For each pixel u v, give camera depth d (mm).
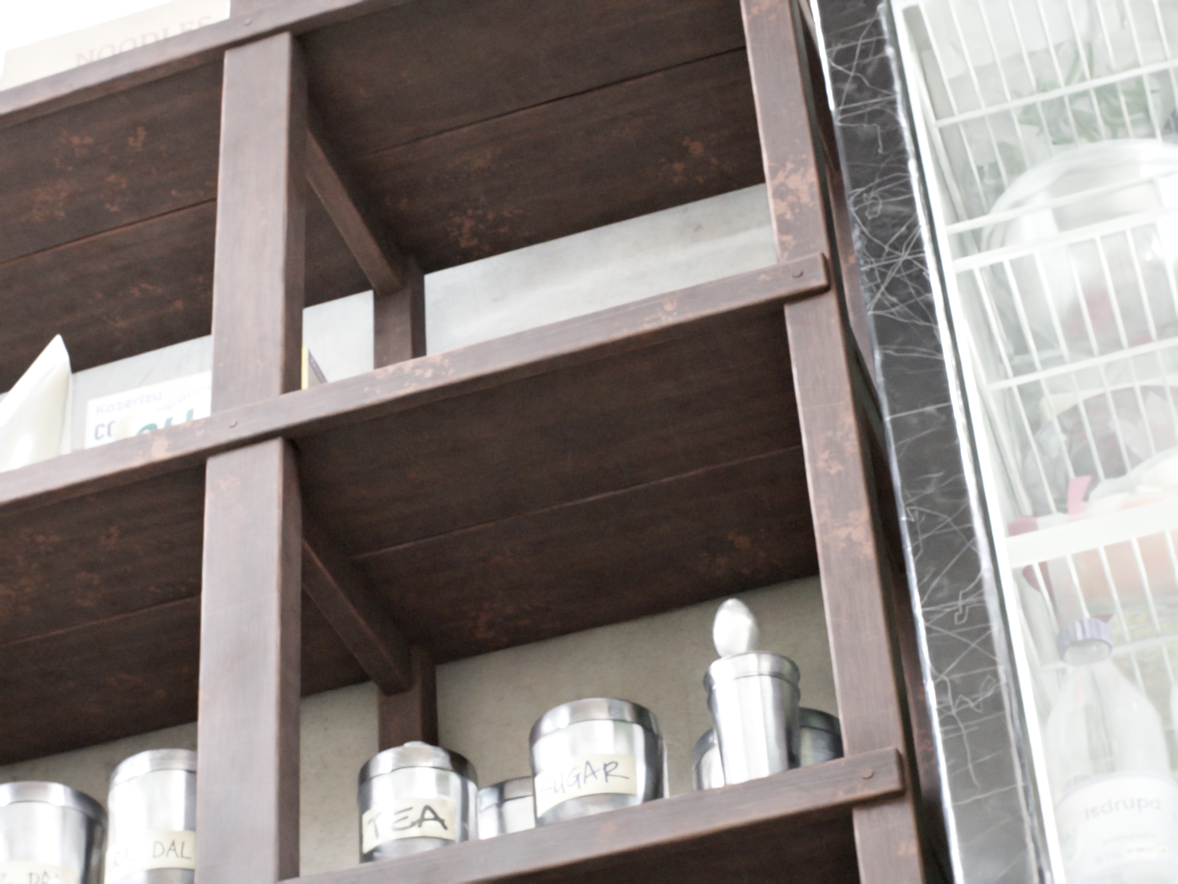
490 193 2723
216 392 2264
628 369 2190
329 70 2572
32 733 2572
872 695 1881
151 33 2757
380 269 2729
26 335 2850
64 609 2411
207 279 2799
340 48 2550
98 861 2132
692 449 2278
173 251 2761
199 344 2884
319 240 2762
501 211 2745
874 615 1920
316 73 2574
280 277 2319
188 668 2497
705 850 1895
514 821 2179
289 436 2212
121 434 2533
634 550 2389
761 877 1932
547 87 2609
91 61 2568
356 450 2253
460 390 2178
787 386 2219
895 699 1874
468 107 2624
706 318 2125
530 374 2167
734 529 2373
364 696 2537
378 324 2741
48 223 2715
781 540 2390
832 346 2075
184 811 2071
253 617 2107
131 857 2049
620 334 2139
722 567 2417
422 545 2364
